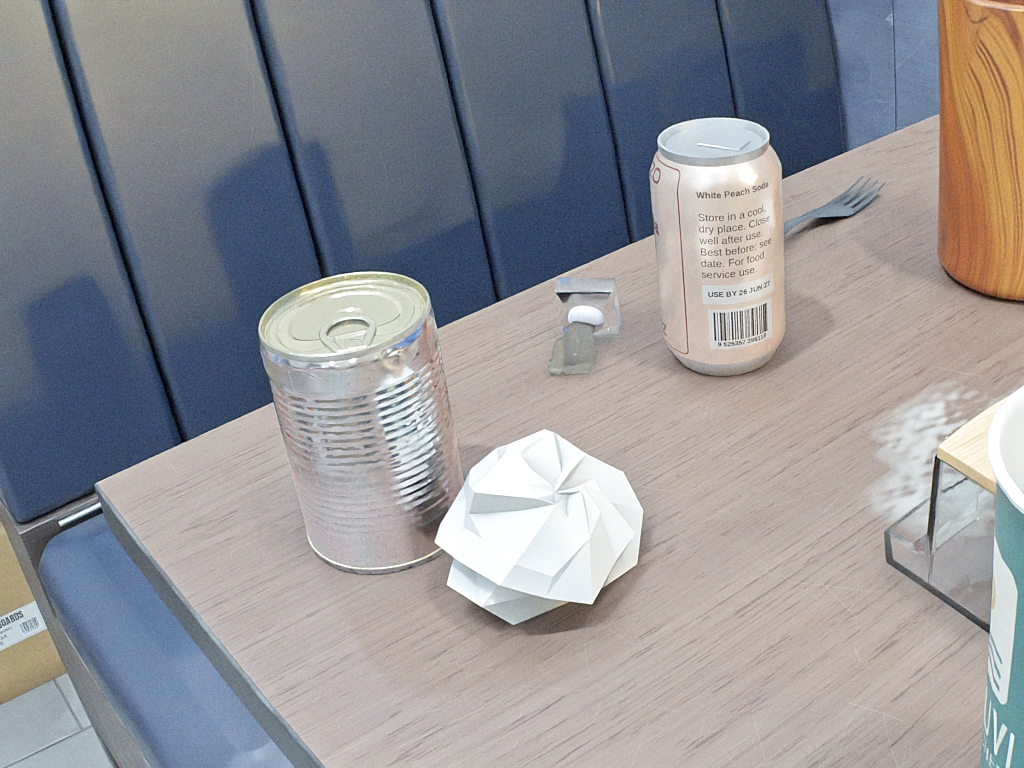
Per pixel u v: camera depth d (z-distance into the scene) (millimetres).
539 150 1353
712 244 614
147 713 926
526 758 455
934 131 915
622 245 1452
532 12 1307
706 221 608
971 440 463
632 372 674
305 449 532
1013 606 316
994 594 333
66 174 1082
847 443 595
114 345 1146
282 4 1155
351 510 540
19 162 1054
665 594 522
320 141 1212
